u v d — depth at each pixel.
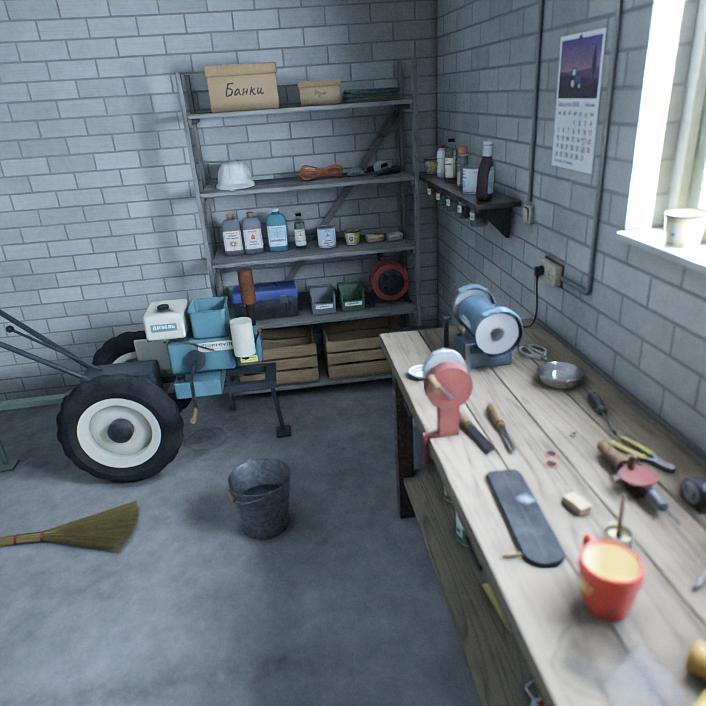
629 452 1.594
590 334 2.106
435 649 2.117
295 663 2.102
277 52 3.477
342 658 2.107
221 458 3.326
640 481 1.422
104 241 3.762
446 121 3.537
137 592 2.456
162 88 3.474
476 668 1.790
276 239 3.625
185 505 2.961
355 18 3.462
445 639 2.152
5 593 2.506
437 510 2.457
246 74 3.169
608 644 1.078
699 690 0.991
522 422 1.785
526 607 1.162
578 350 2.208
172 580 2.504
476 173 2.745
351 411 3.718
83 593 2.473
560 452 1.640
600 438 1.681
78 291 3.862
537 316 2.539
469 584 2.086
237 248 3.616
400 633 2.187
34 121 3.458
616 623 1.117
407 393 2.006
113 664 2.151
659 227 1.836
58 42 3.325
